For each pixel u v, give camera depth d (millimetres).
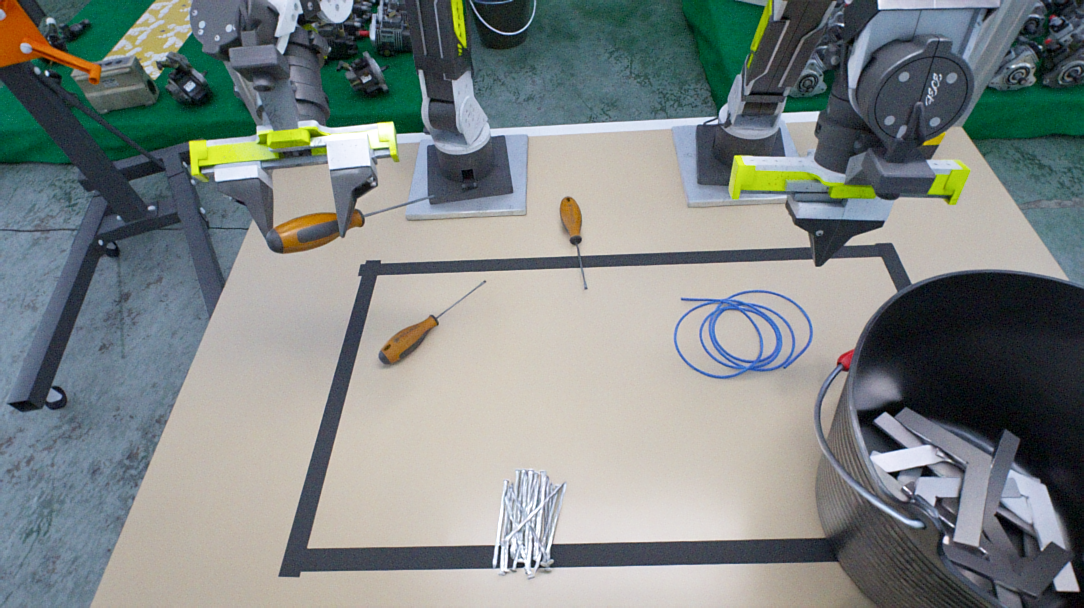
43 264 2052
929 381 657
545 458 705
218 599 634
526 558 621
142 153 1976
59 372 1762
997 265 831
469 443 724
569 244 914
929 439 642
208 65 2510
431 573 635
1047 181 1951
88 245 1877
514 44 2691
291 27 511
